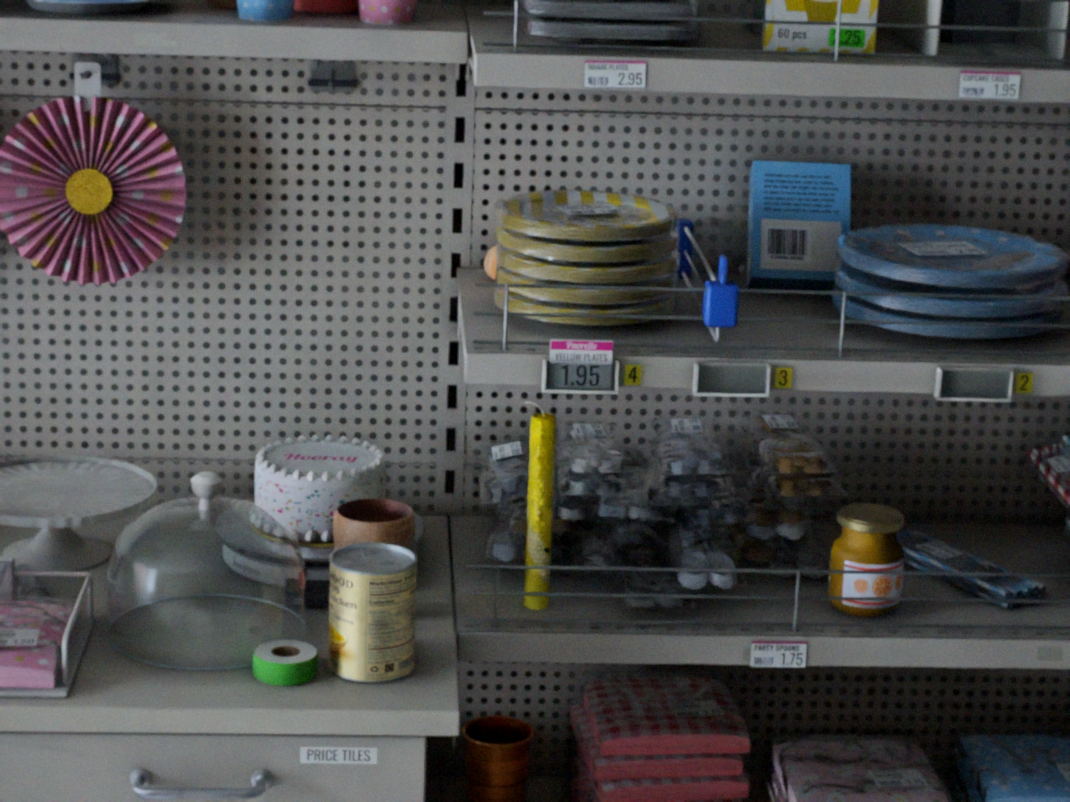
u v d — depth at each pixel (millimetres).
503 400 2650
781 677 2765
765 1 2267
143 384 2621
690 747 2569
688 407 2665
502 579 2495
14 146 2483
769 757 2795
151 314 2599
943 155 2601
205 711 2153
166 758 2172
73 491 2493
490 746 2626
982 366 2303
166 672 2228
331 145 2558
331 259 2665
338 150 2560
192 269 2659
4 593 2321
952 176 2608
